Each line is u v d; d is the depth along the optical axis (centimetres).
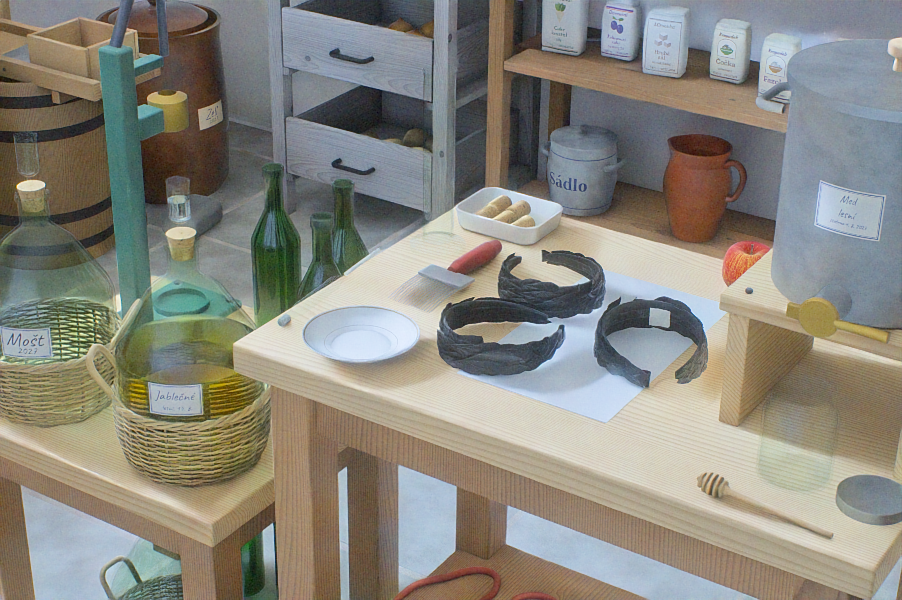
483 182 407.8
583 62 374.0
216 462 215.7
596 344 192.4
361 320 198.6
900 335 166.6
